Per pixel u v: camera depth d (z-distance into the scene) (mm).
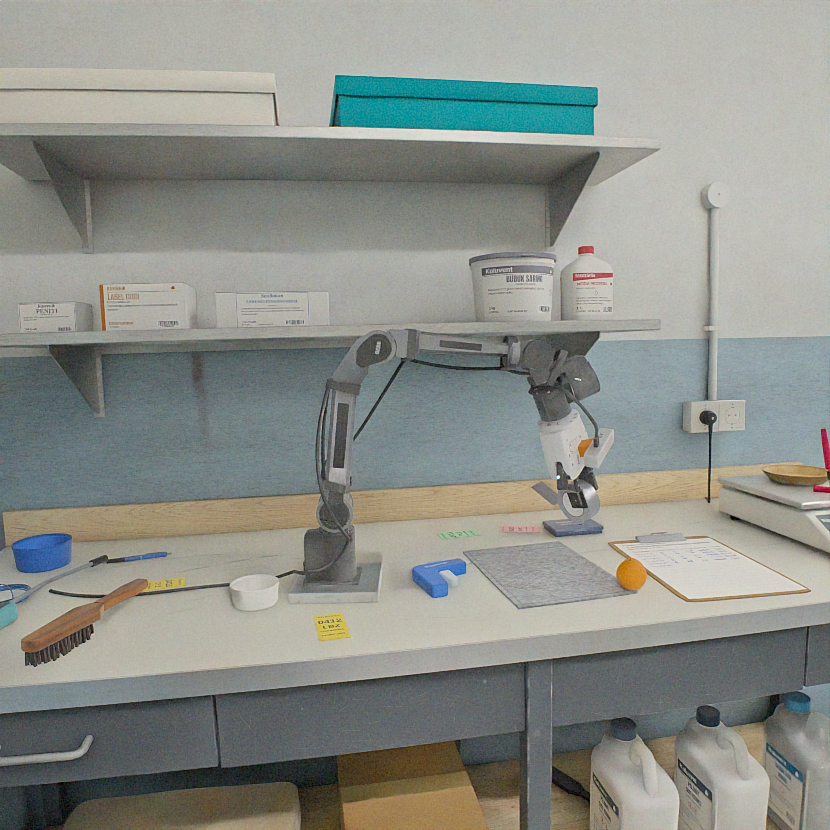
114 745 855
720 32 1576
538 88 1217
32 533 1406
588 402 1613
